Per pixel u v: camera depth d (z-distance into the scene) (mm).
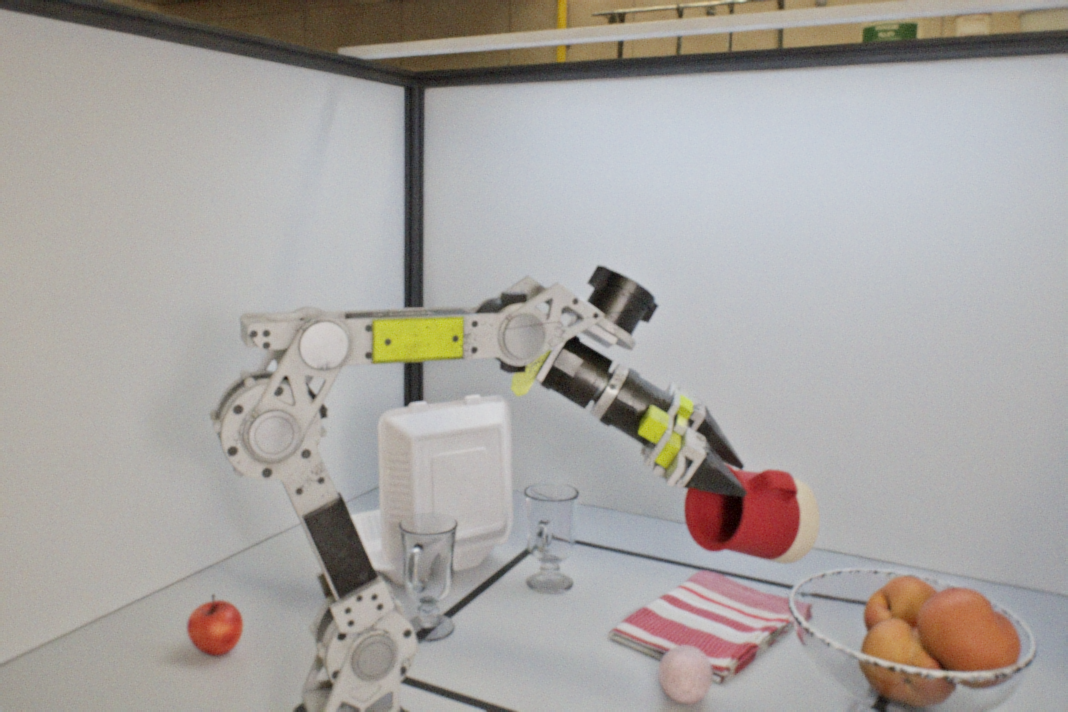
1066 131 1240
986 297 1302
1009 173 1276
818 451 1432
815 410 1429
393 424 1235
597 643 1130
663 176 1520
